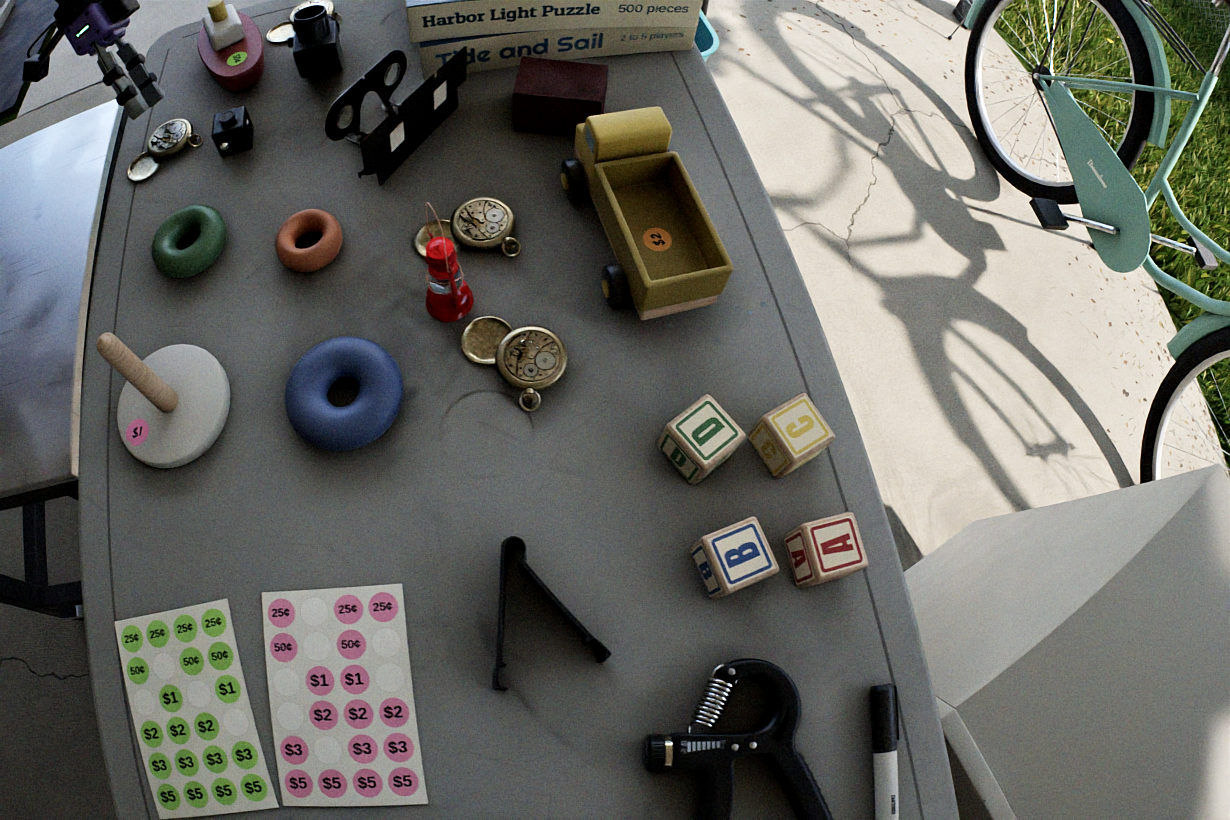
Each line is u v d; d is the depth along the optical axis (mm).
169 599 434
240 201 555
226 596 440
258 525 461
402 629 444
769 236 581
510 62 625
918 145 1654
